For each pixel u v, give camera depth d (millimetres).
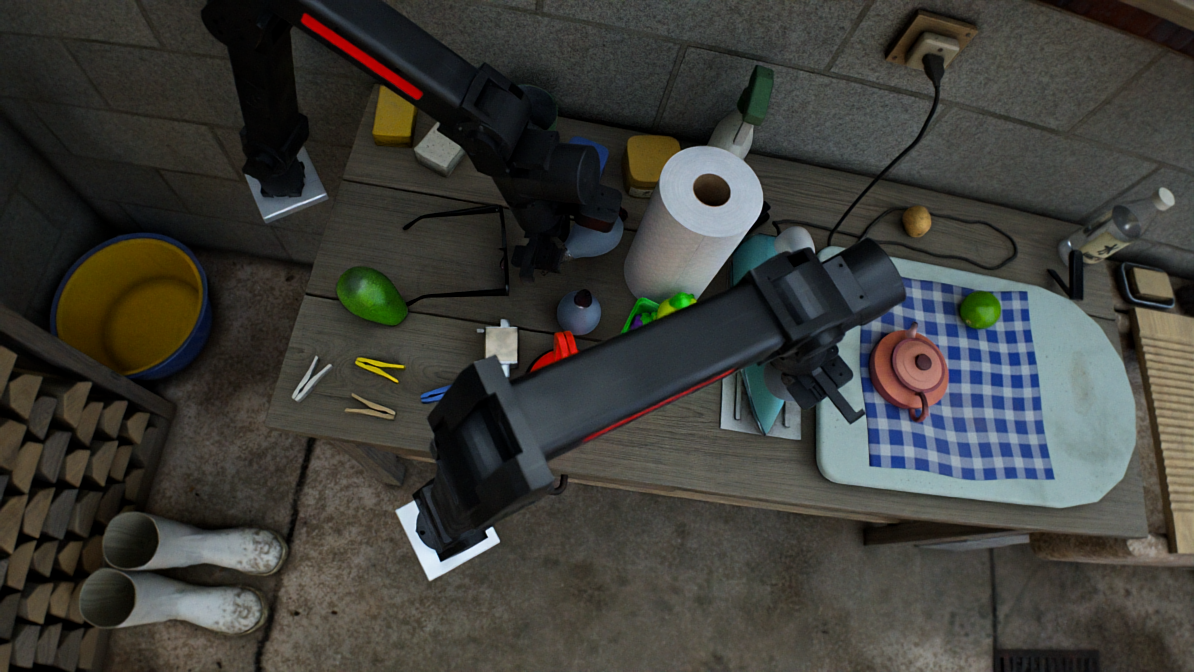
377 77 599
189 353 1517
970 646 1599
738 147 916
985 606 1644
